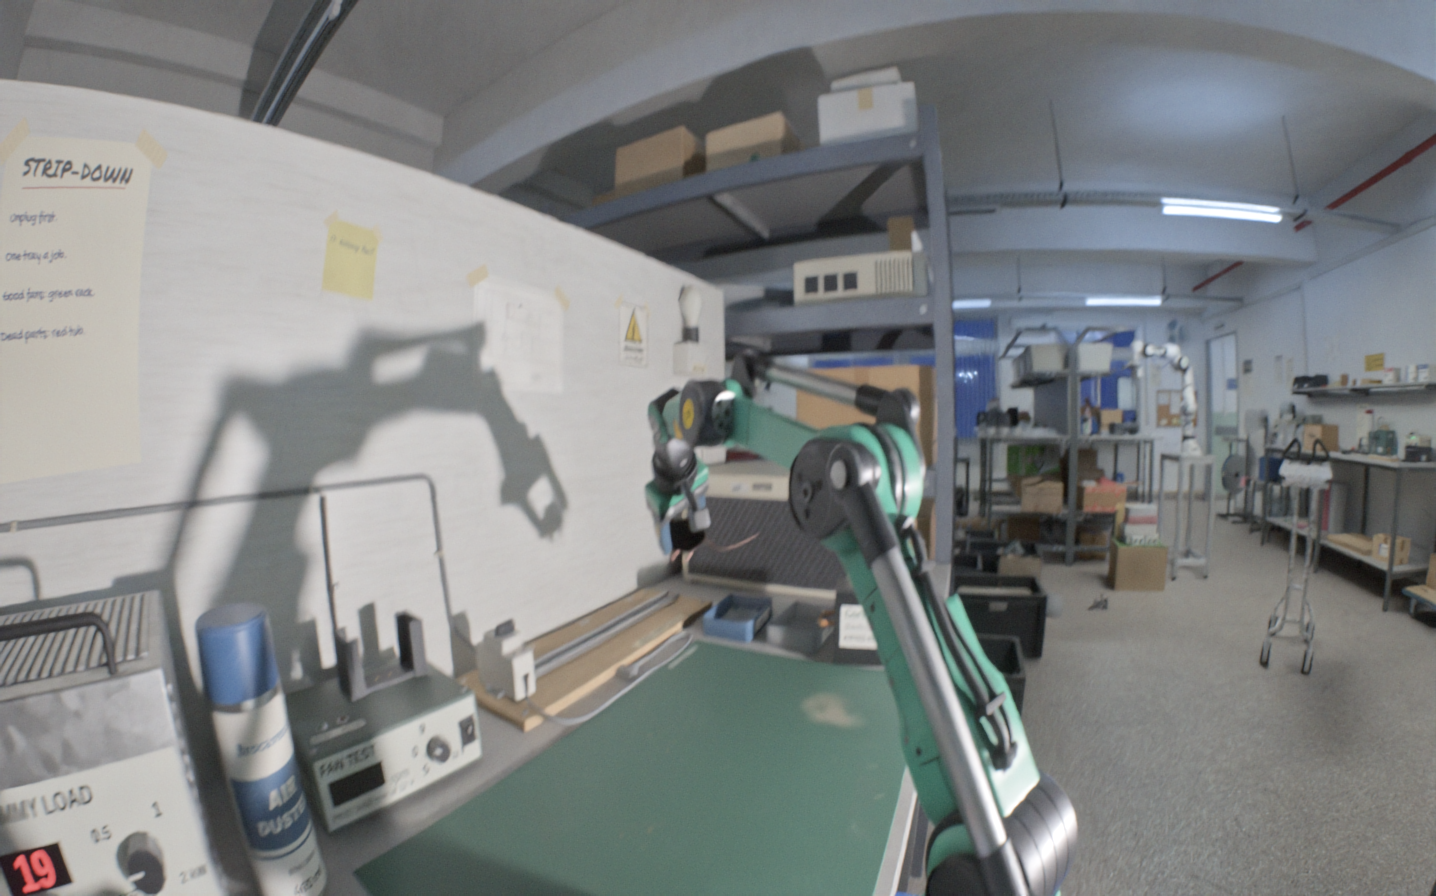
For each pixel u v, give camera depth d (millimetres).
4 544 134
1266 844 845
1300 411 3441
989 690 234
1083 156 3780
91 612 142
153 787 159
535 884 343
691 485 620
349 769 355
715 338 1431
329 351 507
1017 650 1966
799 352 2046
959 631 250
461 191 678
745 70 2245
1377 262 1899
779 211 1894
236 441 398
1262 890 717
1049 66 2727
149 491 300
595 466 981
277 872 236
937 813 235
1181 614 2669
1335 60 906
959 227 4899
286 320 451
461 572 696
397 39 2374
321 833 332
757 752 540
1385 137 1449
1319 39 890
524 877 348
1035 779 219
